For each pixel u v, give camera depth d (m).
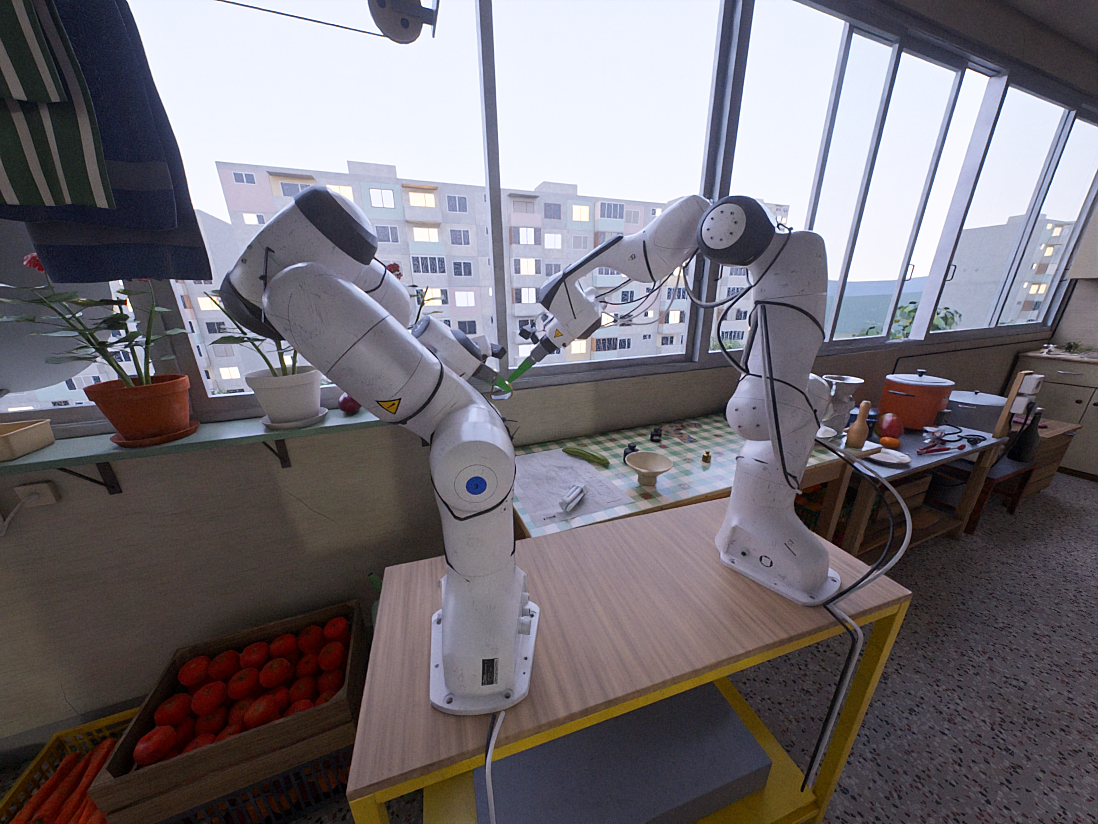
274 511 1.132
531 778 0.830
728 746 0.883
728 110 1.327
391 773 0.418
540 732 0.466
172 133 0.603
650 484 1.069
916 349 2.233
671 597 0.655
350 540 1.251
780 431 0.588
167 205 0.607
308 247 0.421
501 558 0.534
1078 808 0.946
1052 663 1.314
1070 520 2.125
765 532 0.685
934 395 1.754
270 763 0.869
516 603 0.548
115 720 1.054
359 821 0.419
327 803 0.973
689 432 1.481
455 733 0.455
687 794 0.799
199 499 1.047
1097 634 1.421
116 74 0.550
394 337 0.418
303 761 0.902
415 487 1.282
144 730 0.875
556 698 0.493
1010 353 2.735
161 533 1.037
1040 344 2.888
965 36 1.635
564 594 0.666
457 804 0.864
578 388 1.412
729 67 1.301
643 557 0.756
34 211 0.553
